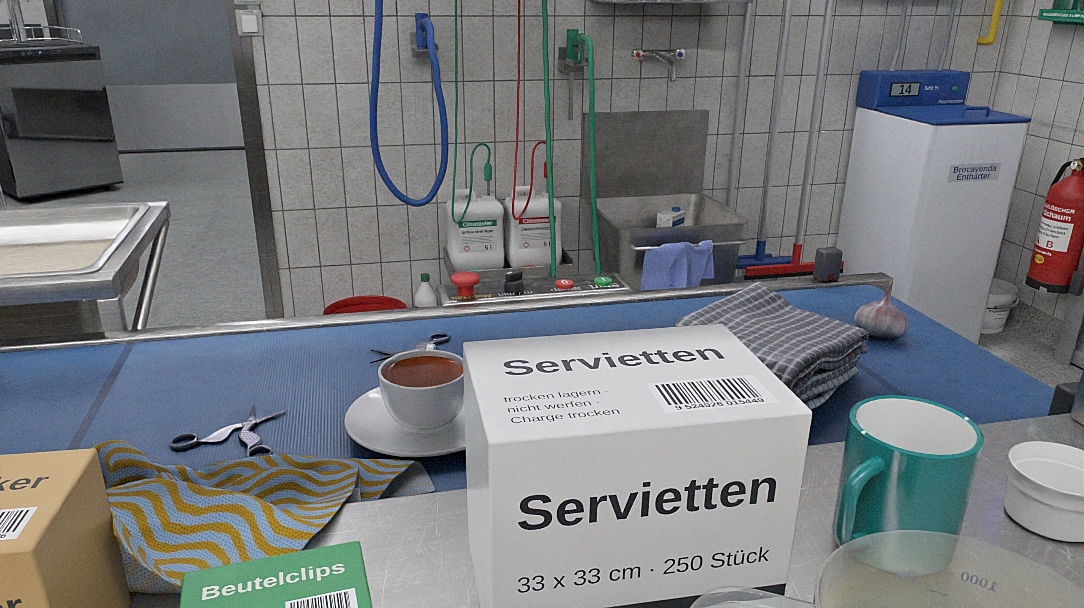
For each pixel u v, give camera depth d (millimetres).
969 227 2857
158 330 973
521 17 2718
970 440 529
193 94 6152
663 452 417
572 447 405
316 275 2882
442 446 731
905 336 991
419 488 686
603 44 2812
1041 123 3028
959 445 542
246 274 3725
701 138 2989
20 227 1213
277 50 2586
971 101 3221
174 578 522
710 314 858
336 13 2586
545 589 435
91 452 457
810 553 552
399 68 2691
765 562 459
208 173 5610
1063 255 2827
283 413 804
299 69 2621
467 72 2743
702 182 3054
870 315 967
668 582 450
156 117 6153
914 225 2817
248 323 995
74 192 5091
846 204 3187
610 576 441
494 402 431
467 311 1039
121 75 5998
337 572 471
